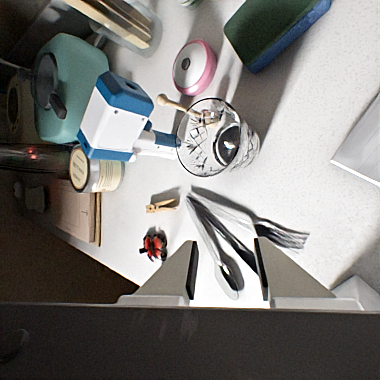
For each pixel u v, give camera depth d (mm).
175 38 341
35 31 505
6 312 56
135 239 426
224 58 287
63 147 492
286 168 242
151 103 228
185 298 81
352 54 201
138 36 366
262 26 222
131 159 275
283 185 245
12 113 640
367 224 199
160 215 377
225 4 284
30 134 567
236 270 286
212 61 282
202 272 323
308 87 225
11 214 986
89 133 227
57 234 690
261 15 223
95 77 417
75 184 424
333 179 214
